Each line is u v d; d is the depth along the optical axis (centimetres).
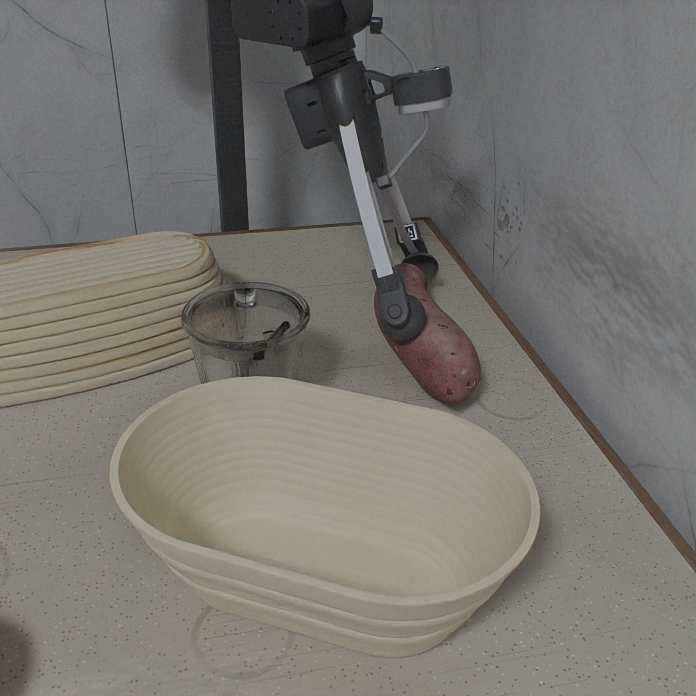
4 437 61.5
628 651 45.9
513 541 43.6
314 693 43.3
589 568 51.2
